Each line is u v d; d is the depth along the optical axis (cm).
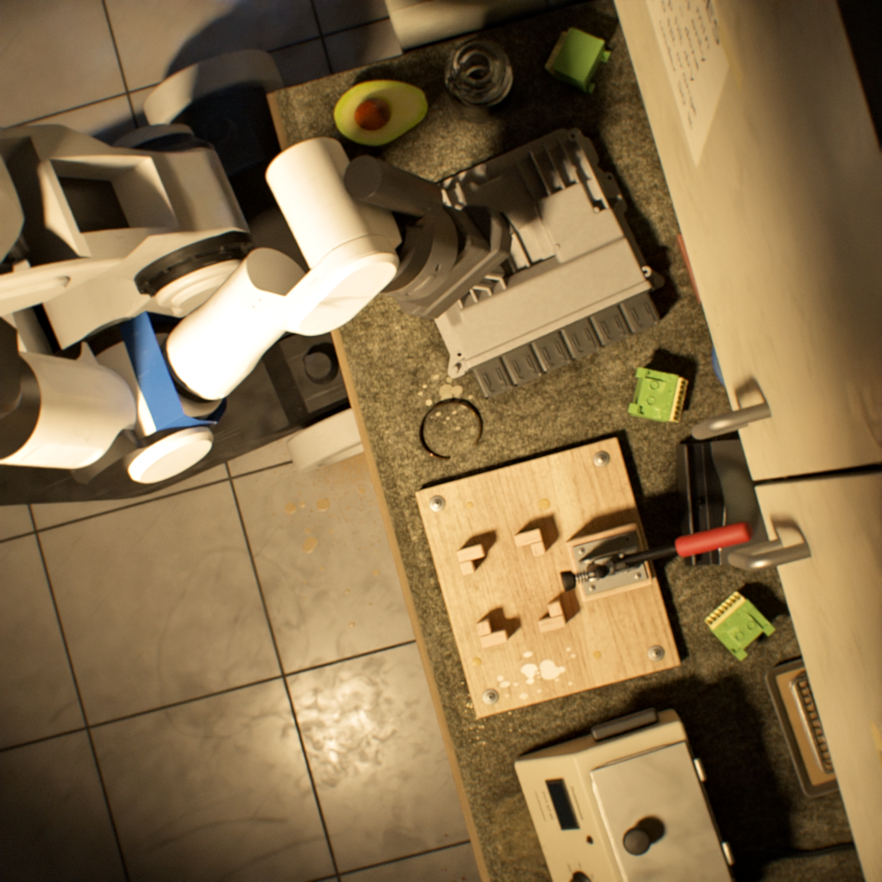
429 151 163.8
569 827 152.9
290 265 136.5
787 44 63.3
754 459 107.0
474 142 163.5
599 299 158.1
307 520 243.9
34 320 222.6
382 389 163.3
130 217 177.4
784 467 94.9
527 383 162.4
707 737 160.0
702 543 146.1
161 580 245.0
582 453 160.0
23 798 245.2
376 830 241.6
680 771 149.0
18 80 249.1
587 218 159.0
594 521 159.7
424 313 145.8
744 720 159.9
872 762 92.4
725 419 94.4
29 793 245.2
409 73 164.2
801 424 84.9
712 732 160.0
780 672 159.4
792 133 67.0
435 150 163.8
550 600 159.7
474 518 160.4
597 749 150.3
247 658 243.7
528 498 160.2
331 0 246.4
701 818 148.8
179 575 244.9
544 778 154.4
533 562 159.9
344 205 126.9
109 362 139.8
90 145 167.6
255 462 244.7
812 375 77.9
